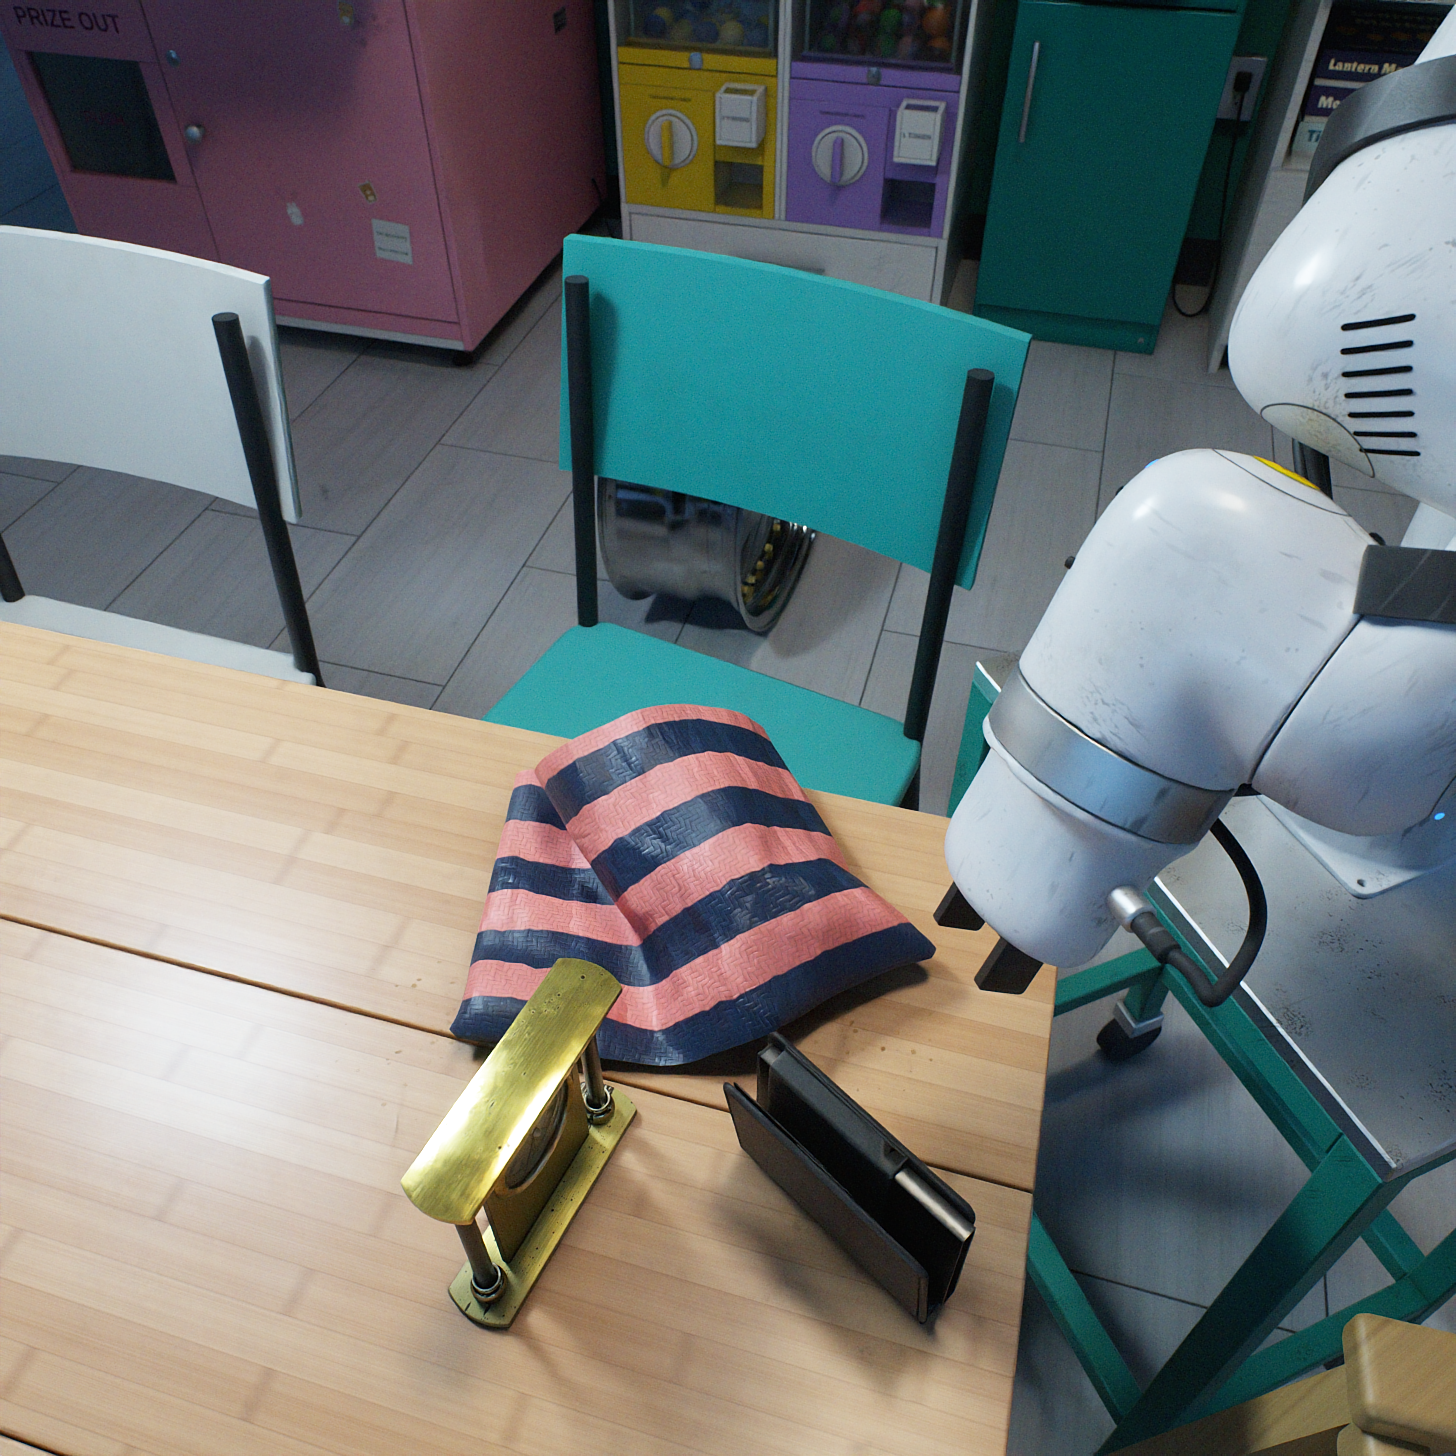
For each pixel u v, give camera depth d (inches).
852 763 42.54
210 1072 22.04
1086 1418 43.95
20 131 136.54
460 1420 17.99
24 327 42.18
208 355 40.13
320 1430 17.91
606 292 40.30
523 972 22.76
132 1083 21.89
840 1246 19.75
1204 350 99.32
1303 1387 20.68
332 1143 21.06
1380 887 26.62
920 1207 17.15
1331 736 12.45
